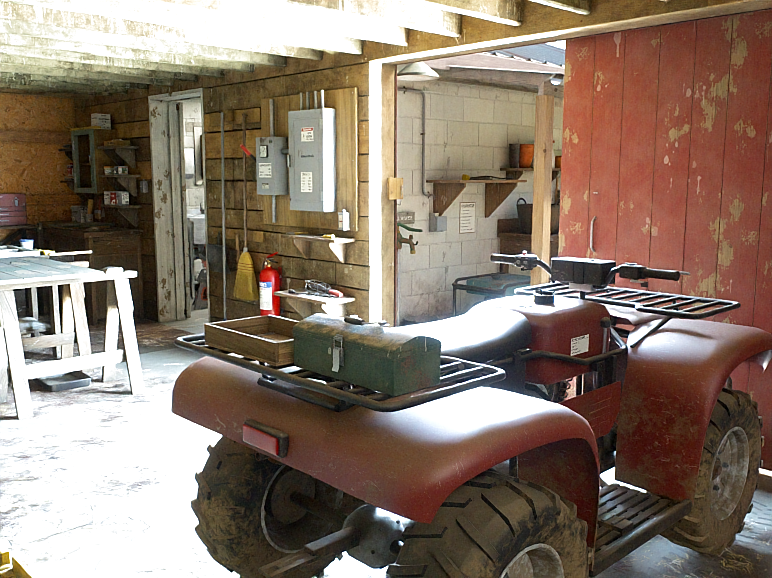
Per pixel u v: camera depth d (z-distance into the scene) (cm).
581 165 400.4
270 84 543.6
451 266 640.3
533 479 218.8
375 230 486.6
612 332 275.5
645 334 272.3
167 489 331.3
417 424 172.1
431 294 626.3
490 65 596.2
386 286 498.7
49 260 506.8
